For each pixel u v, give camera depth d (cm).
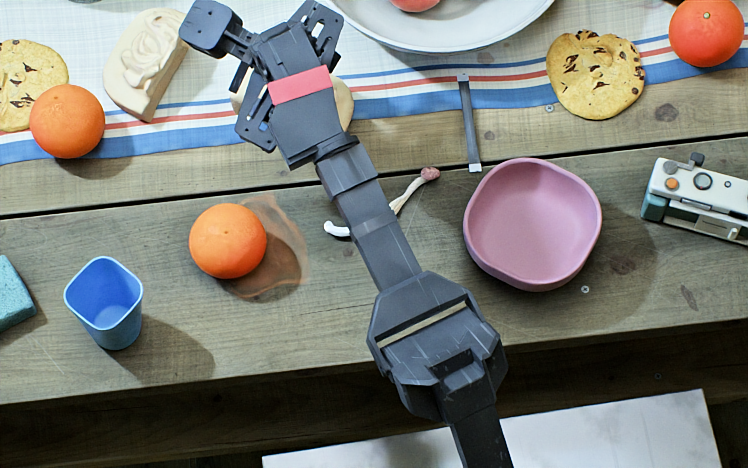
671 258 186.9
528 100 193.4
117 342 179.9
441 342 162.0
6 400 181.6
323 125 165.5
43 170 190.8
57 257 187.2
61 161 191.2
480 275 186.3
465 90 192.9
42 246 187.6
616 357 215.6
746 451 257.8
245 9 197.6
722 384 214.3
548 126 192.4
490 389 159.9
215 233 180.2
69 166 190.9
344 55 195.5
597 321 184.4
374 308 164.3
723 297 185.3
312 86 165.9
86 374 182.5
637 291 185.5
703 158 183.3
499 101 193.4
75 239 187.9
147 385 182.2
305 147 165.3
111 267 177.8
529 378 214.6
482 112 193.1
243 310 185.0
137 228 188.3
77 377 182.4
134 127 192.4
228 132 192.2
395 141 191.9
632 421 196.2
